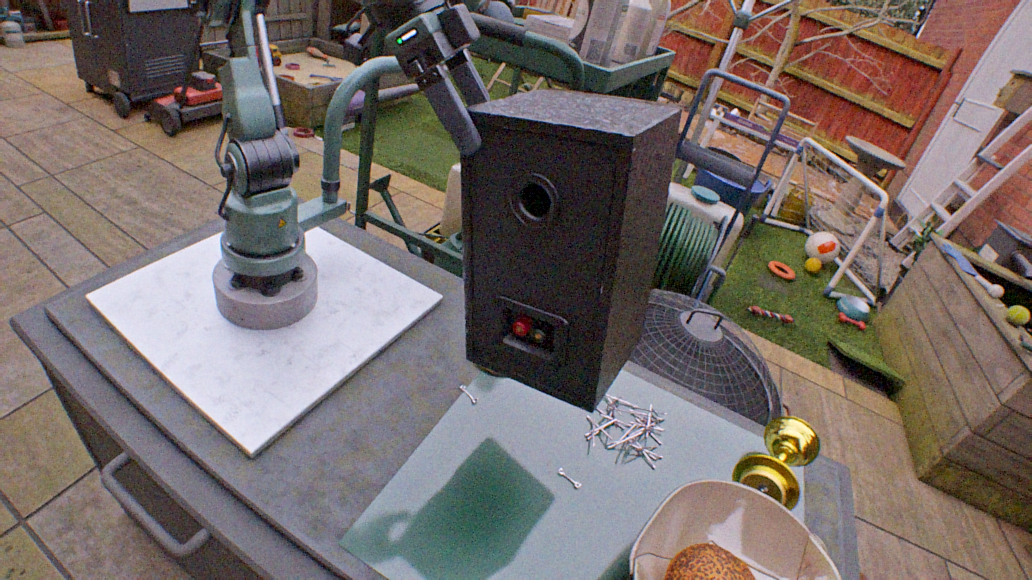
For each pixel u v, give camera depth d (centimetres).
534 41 74.6
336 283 72.9
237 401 52.2
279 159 54.0
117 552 79.9
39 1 309.8
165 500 55.2
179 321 59.2
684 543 50.0
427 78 33.9
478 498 51.3
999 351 130.7
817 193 379.1
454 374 65.5
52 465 88.4
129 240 154.7
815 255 264.7
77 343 53.4
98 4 203.7
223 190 194.0
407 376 63.3
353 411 56.9
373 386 60.6
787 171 283.3
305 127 262.6
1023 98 257.4
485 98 41.2
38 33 316.3
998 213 257.0
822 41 465.6
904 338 192.6
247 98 51.1
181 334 57.6
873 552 117.5
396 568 43.2
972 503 137.6
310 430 53.3
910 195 395.2
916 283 200.3
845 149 480.4
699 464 61.4
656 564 46.6
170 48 234.0
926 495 138.7
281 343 60.8
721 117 305.9
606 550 49.2
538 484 54.3
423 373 64.3
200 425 49.9
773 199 294.5
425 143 284.4
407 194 225.9
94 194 171.1
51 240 144.1
